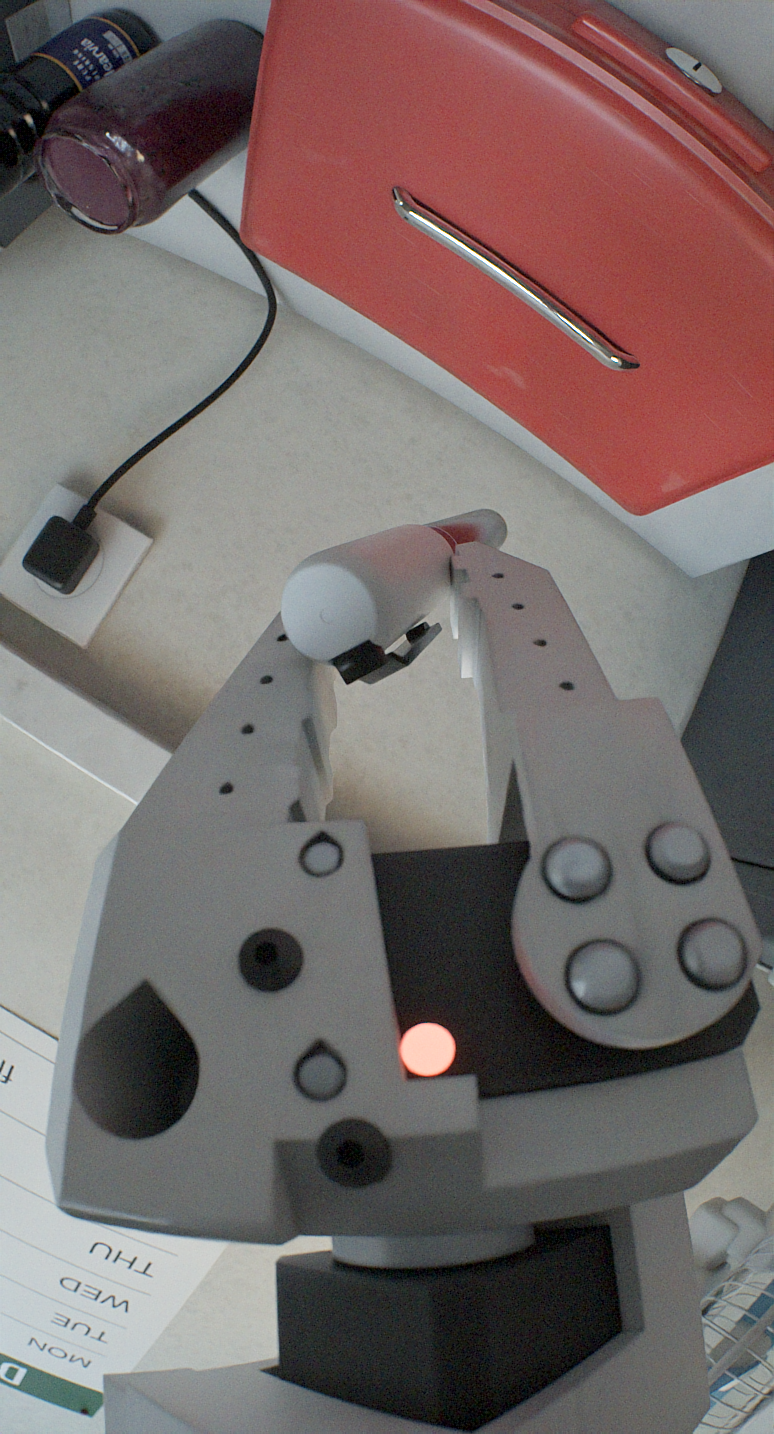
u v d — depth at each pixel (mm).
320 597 78
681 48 110
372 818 379
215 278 370
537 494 415
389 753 383
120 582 342
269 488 373
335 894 52
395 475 392
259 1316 335
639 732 59
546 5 89
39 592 330
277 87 131
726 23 93
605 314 174
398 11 93
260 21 152
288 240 207
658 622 432
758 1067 445
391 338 354
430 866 58
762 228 114
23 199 258
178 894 53
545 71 99
